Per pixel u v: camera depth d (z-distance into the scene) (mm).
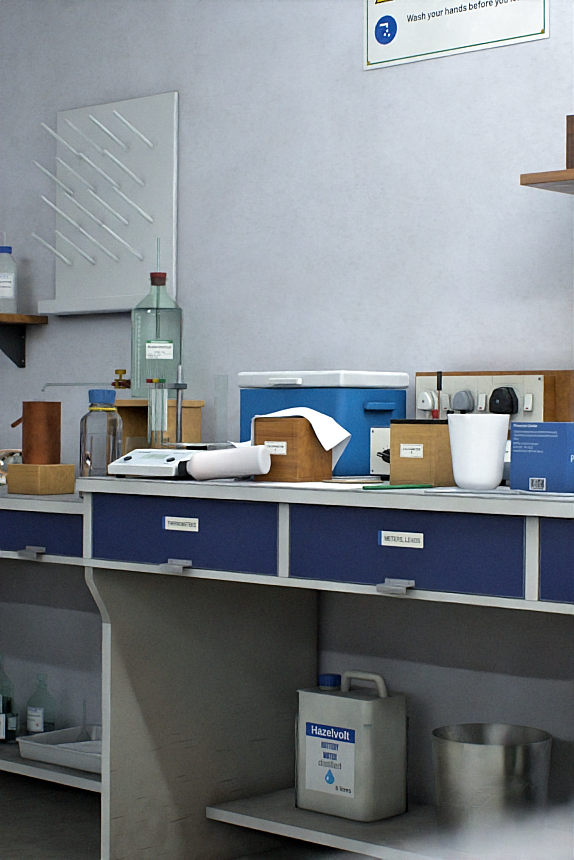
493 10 3359
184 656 3364
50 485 3541
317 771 3361
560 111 3256
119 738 3241
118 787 3241
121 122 4075
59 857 3473
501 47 3348
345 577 2766
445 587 2630
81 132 4063
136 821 3276
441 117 3448
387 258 3543
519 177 3320
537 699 3294
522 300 3316
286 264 3733
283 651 3575
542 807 3087
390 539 2702
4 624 4397
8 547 3477
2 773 4280
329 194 3649
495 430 2747
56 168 4255
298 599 3607
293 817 3327
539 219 3289
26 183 4334
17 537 3457
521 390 3156
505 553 2554
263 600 3529
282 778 3578
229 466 3008
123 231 4071
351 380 3283
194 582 3382
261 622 3525
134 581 3265
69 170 4078
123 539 3124
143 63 4041
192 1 3929
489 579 2574
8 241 4383
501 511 2536
